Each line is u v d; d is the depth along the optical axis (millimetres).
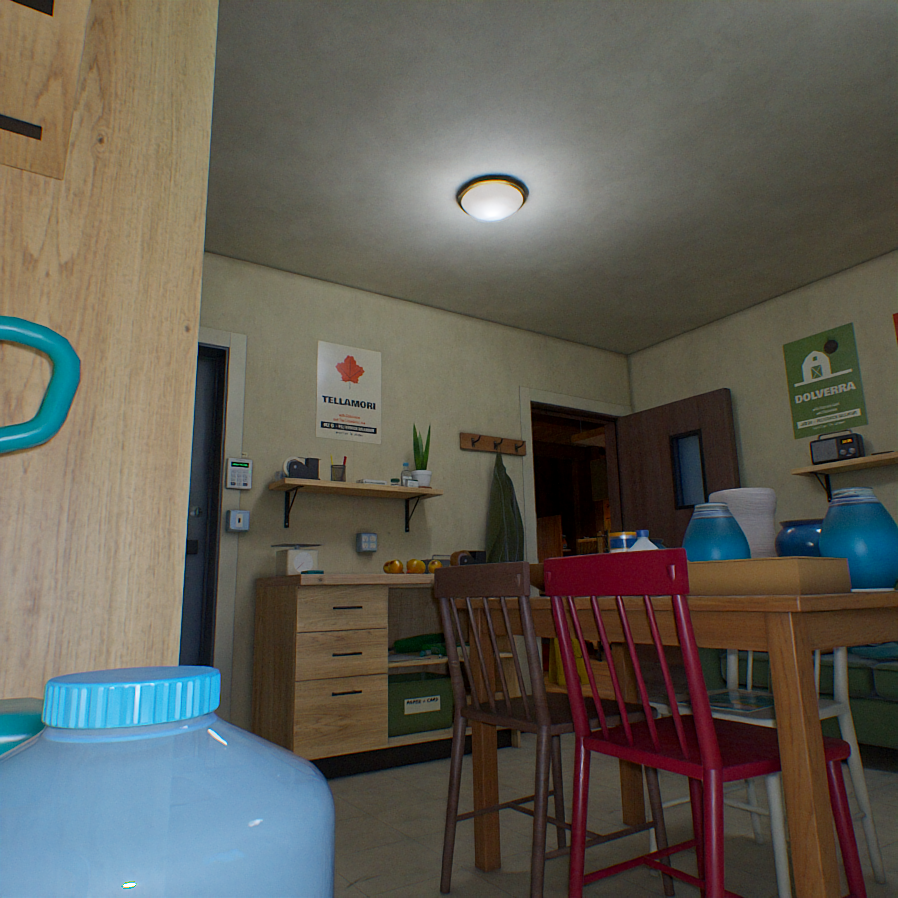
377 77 2387
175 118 1079
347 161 2845
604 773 2892
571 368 4910
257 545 3425
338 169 2897
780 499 4118
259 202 3127
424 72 2368
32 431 718
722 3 2114
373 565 3757
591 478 11976
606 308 4387
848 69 2396
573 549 12261
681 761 1253
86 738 251
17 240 923
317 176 2942
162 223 1036
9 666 831
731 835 2138
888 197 3195
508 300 4235
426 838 2169
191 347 1026
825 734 2969
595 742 1441
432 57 2303
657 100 2528
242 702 3246
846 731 1825
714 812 1174
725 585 1396
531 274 3894
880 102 2564
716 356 4599
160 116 1066
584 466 12232
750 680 2076
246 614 3332
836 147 2822
